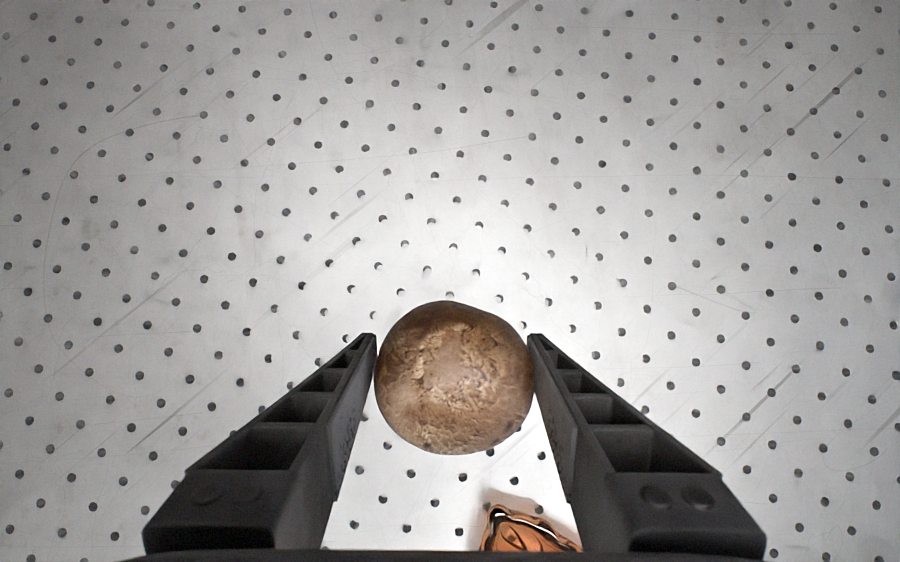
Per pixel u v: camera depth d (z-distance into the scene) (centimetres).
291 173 34.2
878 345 32.8
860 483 31.6
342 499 31.3
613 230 33.8
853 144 34.7
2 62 35.1
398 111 34.8
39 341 32.5
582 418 9.6
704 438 32.0
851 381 32.5
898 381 32.5
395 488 31.4
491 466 31.6
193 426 31.8
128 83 35.0
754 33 35.8
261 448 9.4
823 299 33.2
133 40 35.4
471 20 35.8
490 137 34.6
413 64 35.3
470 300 33.1
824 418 32.2
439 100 35.0
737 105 35.1
